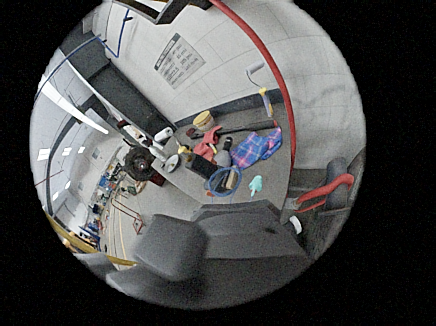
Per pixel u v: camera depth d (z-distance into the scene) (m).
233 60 0.387
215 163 0.333
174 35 0.351
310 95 0.241
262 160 0.301
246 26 0.062
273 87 0.381
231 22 0.197
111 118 5.361
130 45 0.458
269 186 0.227
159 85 0.826
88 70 0.490
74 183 5.013
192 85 0.674
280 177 0.217
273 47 0.208
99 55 0.528
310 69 0.147
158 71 0.669
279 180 0.214
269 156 0.287
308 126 0.366
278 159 0.257
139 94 1.053
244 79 0.450
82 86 2.399
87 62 0.418
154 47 0.463
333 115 0.155
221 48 0.354
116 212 3.201
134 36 0.367
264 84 0.403
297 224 0.278
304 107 0.318
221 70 0.475
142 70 0.721
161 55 0.516
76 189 5.042
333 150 0.237
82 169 6.560
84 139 6.809
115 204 4.160
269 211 0.063
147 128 1.192
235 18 0.056
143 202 2.266
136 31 0.321
